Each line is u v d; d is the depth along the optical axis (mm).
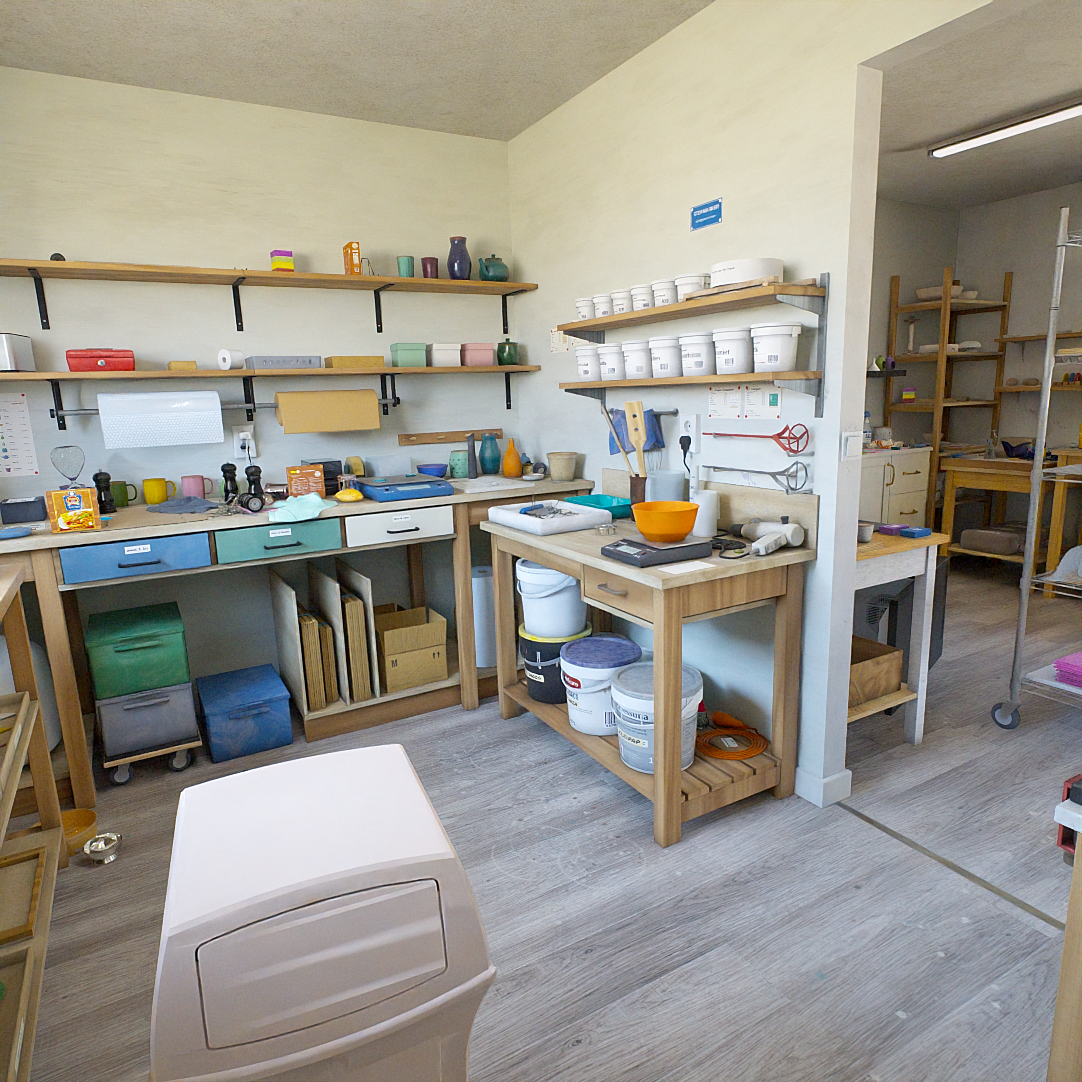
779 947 1695
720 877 1943
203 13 2187
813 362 2075
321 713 2772
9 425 2641
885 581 2383
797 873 1949
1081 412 4604
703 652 2652
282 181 2956
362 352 3221
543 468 3497
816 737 2242
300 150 2971
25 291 2604
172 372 2652
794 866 1977
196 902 814
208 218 2848
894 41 1754
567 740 2736
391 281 2988
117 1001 1606
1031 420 4862
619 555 2063
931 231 4972
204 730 2893
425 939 879
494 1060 1432
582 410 3139
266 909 817
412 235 3248
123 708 2458
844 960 1650
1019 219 4770
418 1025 893
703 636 2641
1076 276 4533
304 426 2950
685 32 2339
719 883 1920
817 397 2064
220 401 2972
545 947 1719
